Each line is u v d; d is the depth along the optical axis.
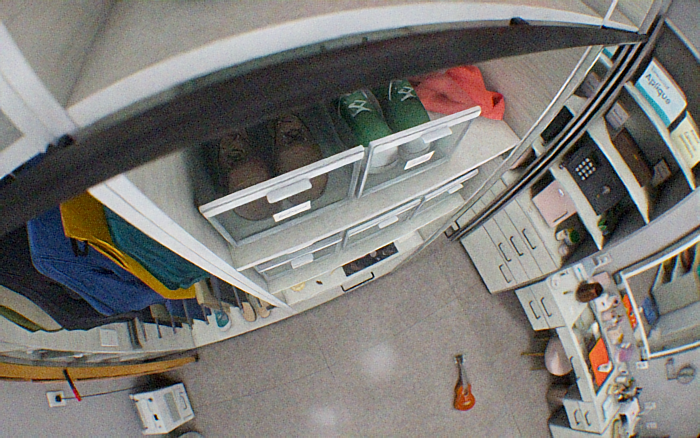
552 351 1.216
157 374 1.622
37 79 0.088
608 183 0.811
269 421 1.475
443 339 1.749
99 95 0.118
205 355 1.742
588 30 0.180
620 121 0.756
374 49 0.120
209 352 1.757
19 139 0.104
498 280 1.702
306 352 1.769
